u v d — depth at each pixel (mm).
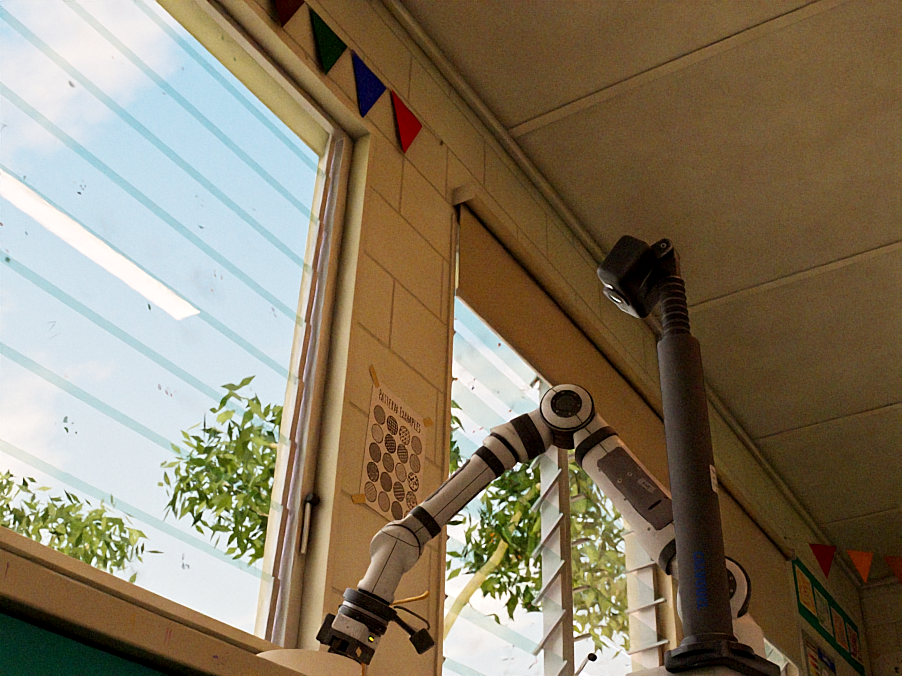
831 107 3056
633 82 3003
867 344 4137
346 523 1957
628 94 3054
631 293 1291
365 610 1210
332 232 2295
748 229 3559
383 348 2255
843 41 2839
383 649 1941
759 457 4922
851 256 3653
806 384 4416
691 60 2921
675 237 3612
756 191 3392
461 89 3012
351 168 2441
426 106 2810
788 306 3935
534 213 3285
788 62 2917
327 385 2100
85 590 714
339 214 2342
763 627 4182
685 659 1001
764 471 5038
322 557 1872
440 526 1266
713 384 4441
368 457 2082
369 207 2379
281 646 1773
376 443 2122
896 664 6079
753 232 3571
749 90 3017
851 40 2834
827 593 5574
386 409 2192
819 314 3972
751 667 1006
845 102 3035
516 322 2863
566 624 2748
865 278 3766
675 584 3451
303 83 2343
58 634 708
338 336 2158
